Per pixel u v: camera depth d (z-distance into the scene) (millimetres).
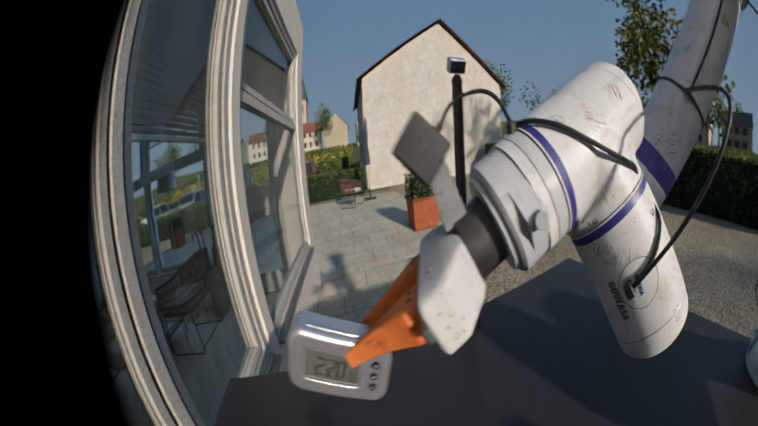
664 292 150
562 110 178
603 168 168
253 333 699
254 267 804
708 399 202
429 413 369
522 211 161
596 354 441
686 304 149
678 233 118
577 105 176
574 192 169
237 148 698
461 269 153
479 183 187
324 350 166
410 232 4219
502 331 571
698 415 194
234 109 647
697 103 184
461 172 540
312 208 7018
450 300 135
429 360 495
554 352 478
